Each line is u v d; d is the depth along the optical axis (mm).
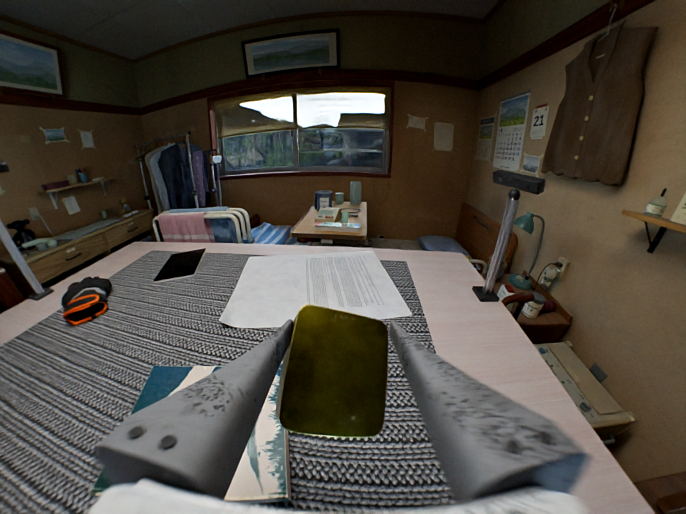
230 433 55
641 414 385
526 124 990
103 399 249
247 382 77
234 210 964
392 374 350
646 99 391
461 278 625
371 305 520
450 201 1963
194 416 53
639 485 197
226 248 808
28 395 220
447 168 1831
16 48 707
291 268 673
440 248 1730
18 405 203
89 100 1267
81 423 209
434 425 65
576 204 715
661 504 160
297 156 2008
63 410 217
